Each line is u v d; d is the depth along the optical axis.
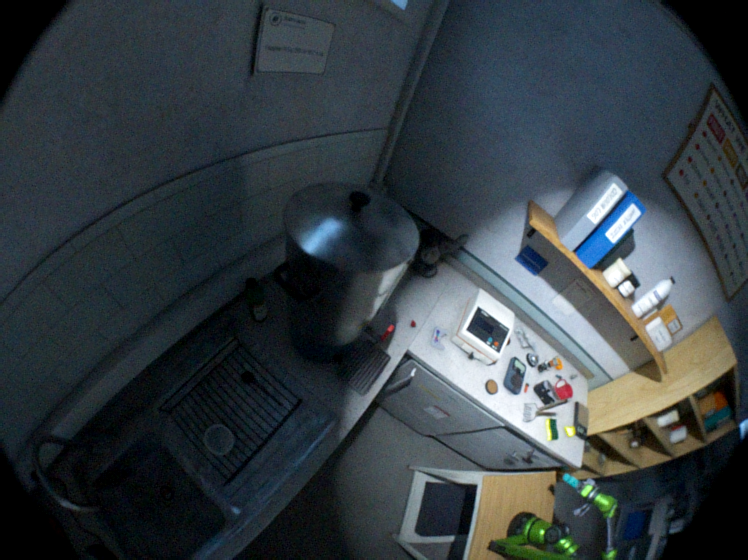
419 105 0.853
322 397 0.656
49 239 0.139
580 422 0.739
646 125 0.317
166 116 0.245
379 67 0.573
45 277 0.143
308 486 1.022
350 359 0.759
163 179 0.318
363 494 1.061
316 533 0.821
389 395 1.237
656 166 0.361
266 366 0.664
